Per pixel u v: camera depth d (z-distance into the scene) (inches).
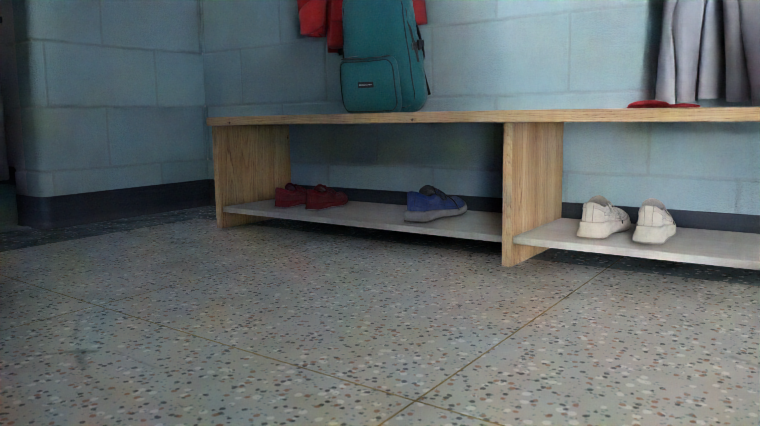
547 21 61.90
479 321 39.08
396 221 61.74
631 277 48.95
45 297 45.63
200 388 29.73
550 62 62.29
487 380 30.22
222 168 73.86
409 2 60.28
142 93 84.95
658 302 42.20
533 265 53.58
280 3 82.30
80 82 77.62
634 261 54.33
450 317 39.97
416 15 66.83
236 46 88.17
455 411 27.05
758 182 52.90
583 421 25.85
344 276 50.90
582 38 60.10
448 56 68.88
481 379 30.35
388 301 43.73
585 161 61.54
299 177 84.26
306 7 72.20
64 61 75.71
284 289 47.23
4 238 69.98
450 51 68.65
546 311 40.81
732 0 47.44
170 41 87.91
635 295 43.99
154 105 86.75
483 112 51.80
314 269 53.44
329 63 78.75
